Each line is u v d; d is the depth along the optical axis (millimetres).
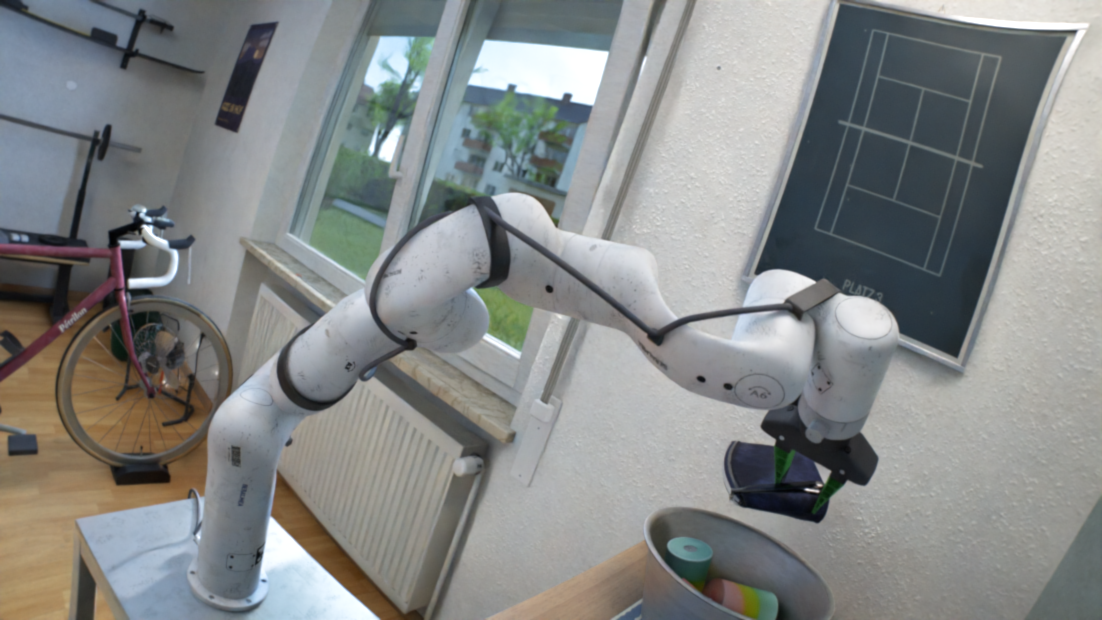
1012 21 751
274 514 1929
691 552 760
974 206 784
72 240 2436
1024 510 700
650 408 1133
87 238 2743
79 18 2286
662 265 1146
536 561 1260
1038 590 675
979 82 777
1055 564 667
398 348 596
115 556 635
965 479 764
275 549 829
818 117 962
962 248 795
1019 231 741
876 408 875
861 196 910
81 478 1556
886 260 878
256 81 2458
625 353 1178
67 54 2308
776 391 450
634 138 1207
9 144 2262
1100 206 672
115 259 1453
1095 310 667
